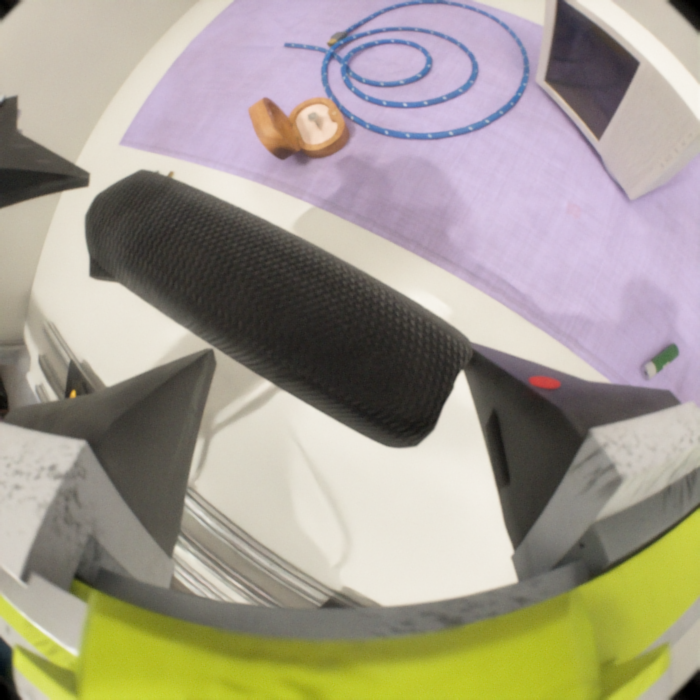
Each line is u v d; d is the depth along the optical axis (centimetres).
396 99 26.4
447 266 26.4
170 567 5.7
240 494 33.2
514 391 6.6
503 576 25.8
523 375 6.7
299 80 29.0
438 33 23.7
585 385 5.8
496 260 25.2
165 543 5.8
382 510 29.0
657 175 13.7
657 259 20.3
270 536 32.5
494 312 25.7
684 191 17.6
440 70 24.8
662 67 5.4
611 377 22.6
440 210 26.2
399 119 26.5
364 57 26.9
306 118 27.5
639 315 21.4
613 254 21.8
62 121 33.2
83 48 23.8
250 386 32.0
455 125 25.1
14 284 42.7
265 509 32.4
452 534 27.2
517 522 5.9
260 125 23.7
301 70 28.8
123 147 37.6
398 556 28.8
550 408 5.2
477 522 26.6
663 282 20.2
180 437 7.4
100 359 39.2
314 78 28.5
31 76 17.9
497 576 26.0
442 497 27.4
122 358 37.5
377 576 29.4
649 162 13.8
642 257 20.9
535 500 5.4
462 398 26.7
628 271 21.5
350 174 28.2
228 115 31.6
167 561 5.6
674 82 5.3
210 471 34.1
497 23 21.8
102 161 39.4
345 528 30.1
